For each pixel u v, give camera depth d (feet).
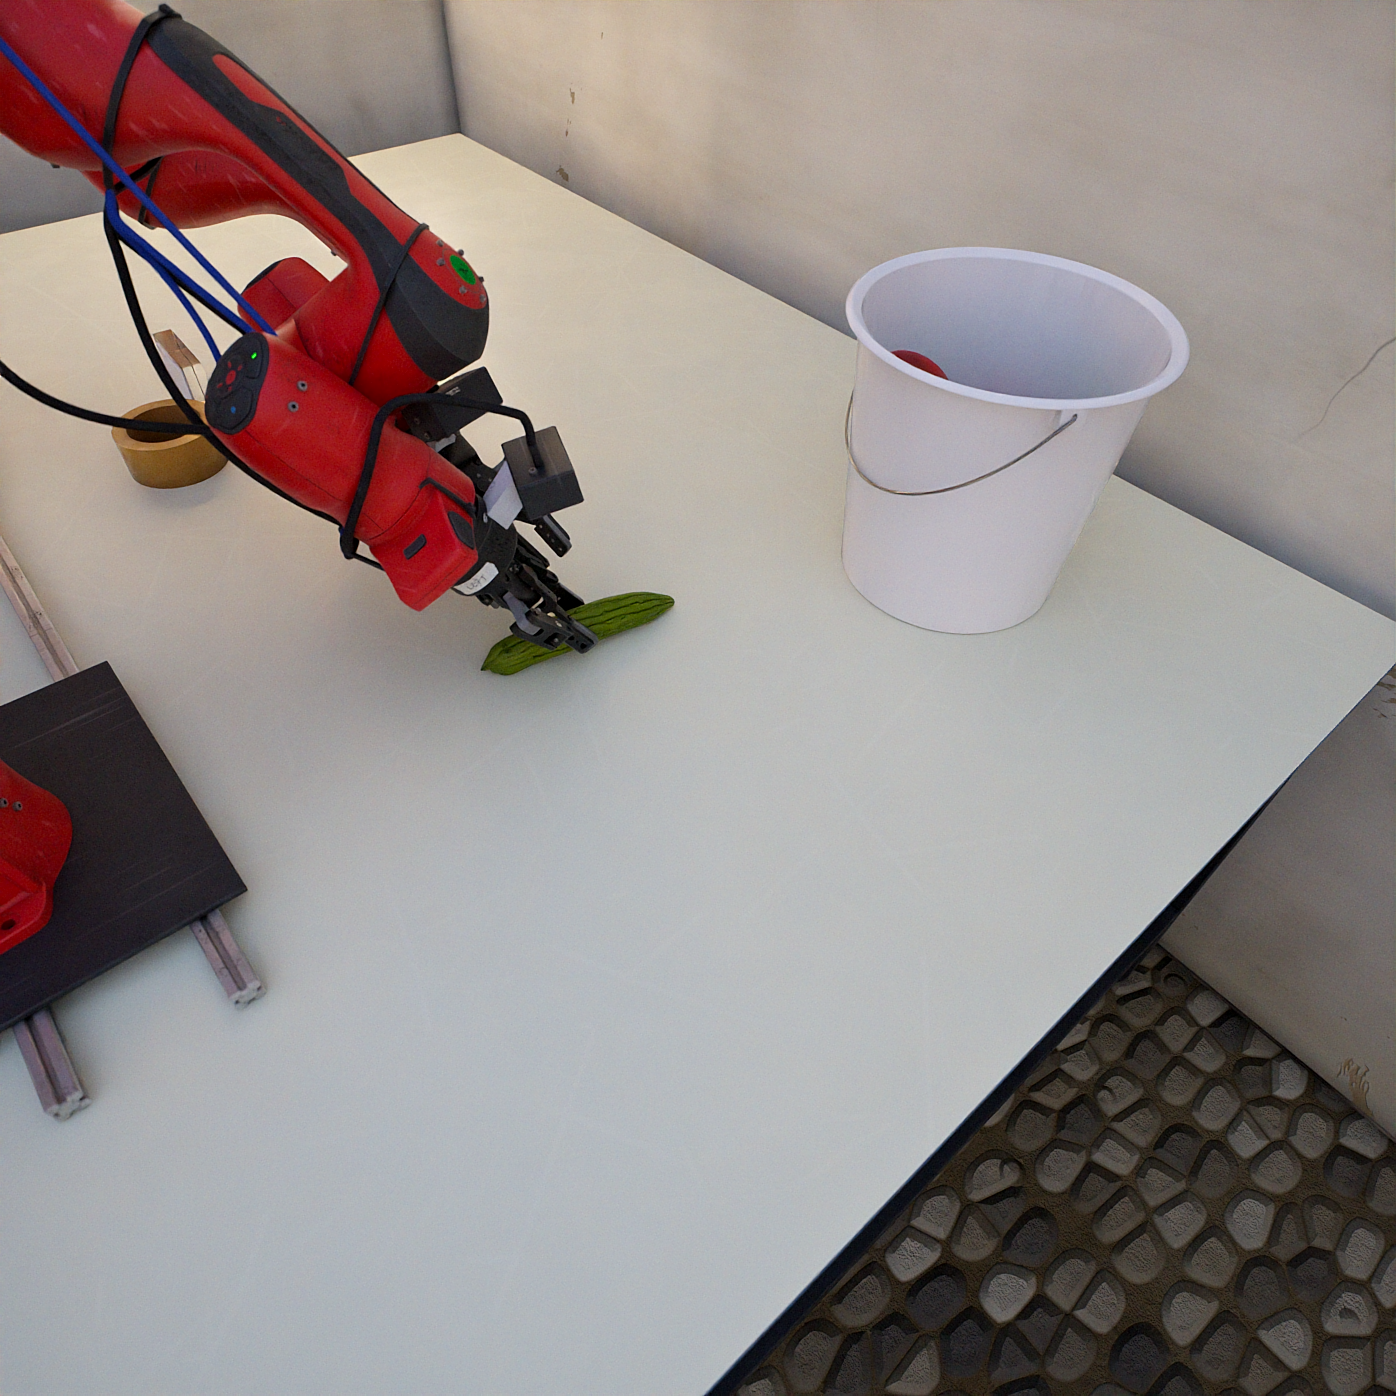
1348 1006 4.097
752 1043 2.066
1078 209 3.428
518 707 2.708
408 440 2.231
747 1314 1.726
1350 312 2.909
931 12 3.524
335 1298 1.725
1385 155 2.668
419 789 2.502
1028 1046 2.078
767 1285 1.757
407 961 2.173
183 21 1.900
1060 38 3.211
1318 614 3.077
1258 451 3.319
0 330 4.094
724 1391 2.933
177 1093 1.961
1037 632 2.981
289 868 2.329
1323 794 3.728
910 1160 1.912
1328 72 2.684
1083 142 3.307
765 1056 2.047
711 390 3.921
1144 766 2.625
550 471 2.321
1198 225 3.137
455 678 2.777
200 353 4.009
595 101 5.287
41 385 3.802
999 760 2.625
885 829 2.458
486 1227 1.809
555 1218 1.823
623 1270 1.767
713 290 4.548
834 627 2.971
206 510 3.283
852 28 3.813
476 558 2.209
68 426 3.610
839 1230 1.823
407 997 2.114
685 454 3.598
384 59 6.028
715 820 2.462
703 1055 2.045
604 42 5.007
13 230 5.360
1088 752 2.653
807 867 2.373
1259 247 3.024
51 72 1.804
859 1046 2.068
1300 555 3.370
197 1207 1.819
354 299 2.103
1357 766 3.565
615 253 4.802
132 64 1.827
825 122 4.126
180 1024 2.059
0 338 4.047
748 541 3.251
